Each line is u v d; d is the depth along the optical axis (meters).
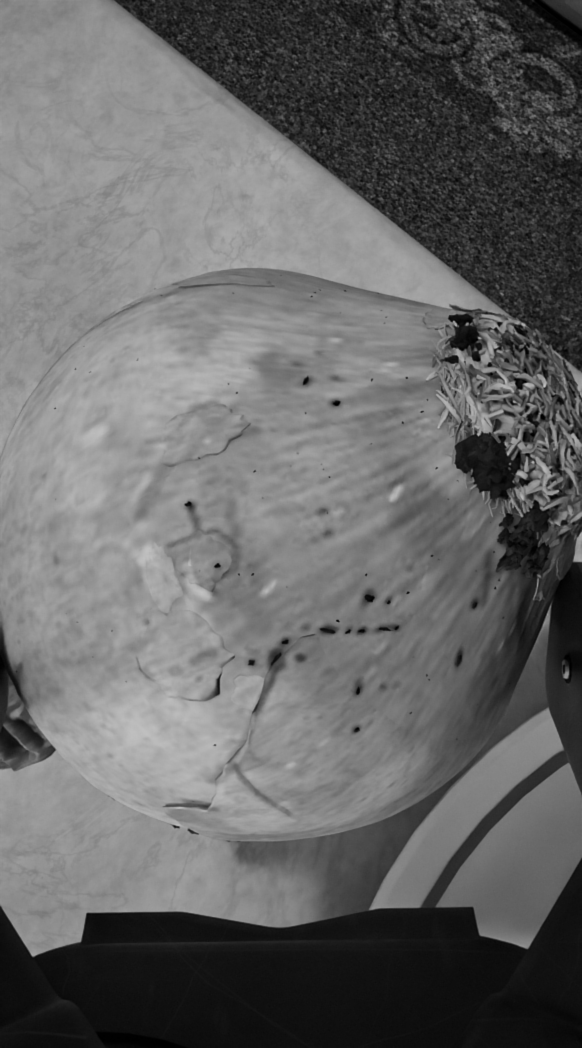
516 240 1.378
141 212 0.381
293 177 0.387
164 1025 0.084
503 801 0.322
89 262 0.376
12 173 0.382
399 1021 0.084
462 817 0.318
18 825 0.333
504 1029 0.073
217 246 0.379
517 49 1.437
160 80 0.393
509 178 1.398
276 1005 0.086
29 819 0.334
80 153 0.385
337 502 0.125
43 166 0.383
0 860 0.330
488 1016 0.074
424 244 1.372
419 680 0.131
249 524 0.124
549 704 0.159
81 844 0.333
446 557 0.127
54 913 0.328
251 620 0.124
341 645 0.126
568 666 0.148
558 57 1.436
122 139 0.387
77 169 0.384
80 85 0.391
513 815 0.324
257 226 0.382
